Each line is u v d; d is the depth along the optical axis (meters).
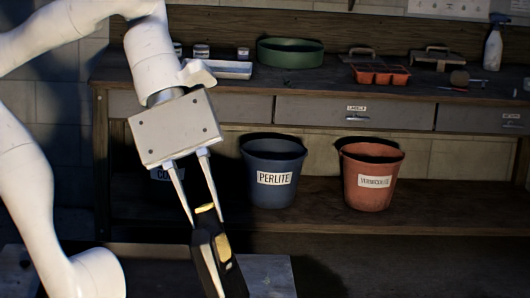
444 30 3.847
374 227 3.527
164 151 1.097
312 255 3.738
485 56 3.750
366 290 3.453
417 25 3.829
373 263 3.697
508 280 3.600
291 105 3.242
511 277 3.629
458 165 4.131
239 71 3.383
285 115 3.255
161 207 3.561
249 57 3.647
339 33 3.817
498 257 3.821
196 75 1.094
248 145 3.711
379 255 3.778
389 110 3.280
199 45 3.567
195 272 1.807
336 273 3.585
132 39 1.114
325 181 3.985
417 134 4.054
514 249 3.914
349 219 3.575
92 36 3.760
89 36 3.759
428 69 3.674
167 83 1.094
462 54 3.896
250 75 3.263
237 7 3.740
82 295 1.103
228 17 3.753
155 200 3.584
